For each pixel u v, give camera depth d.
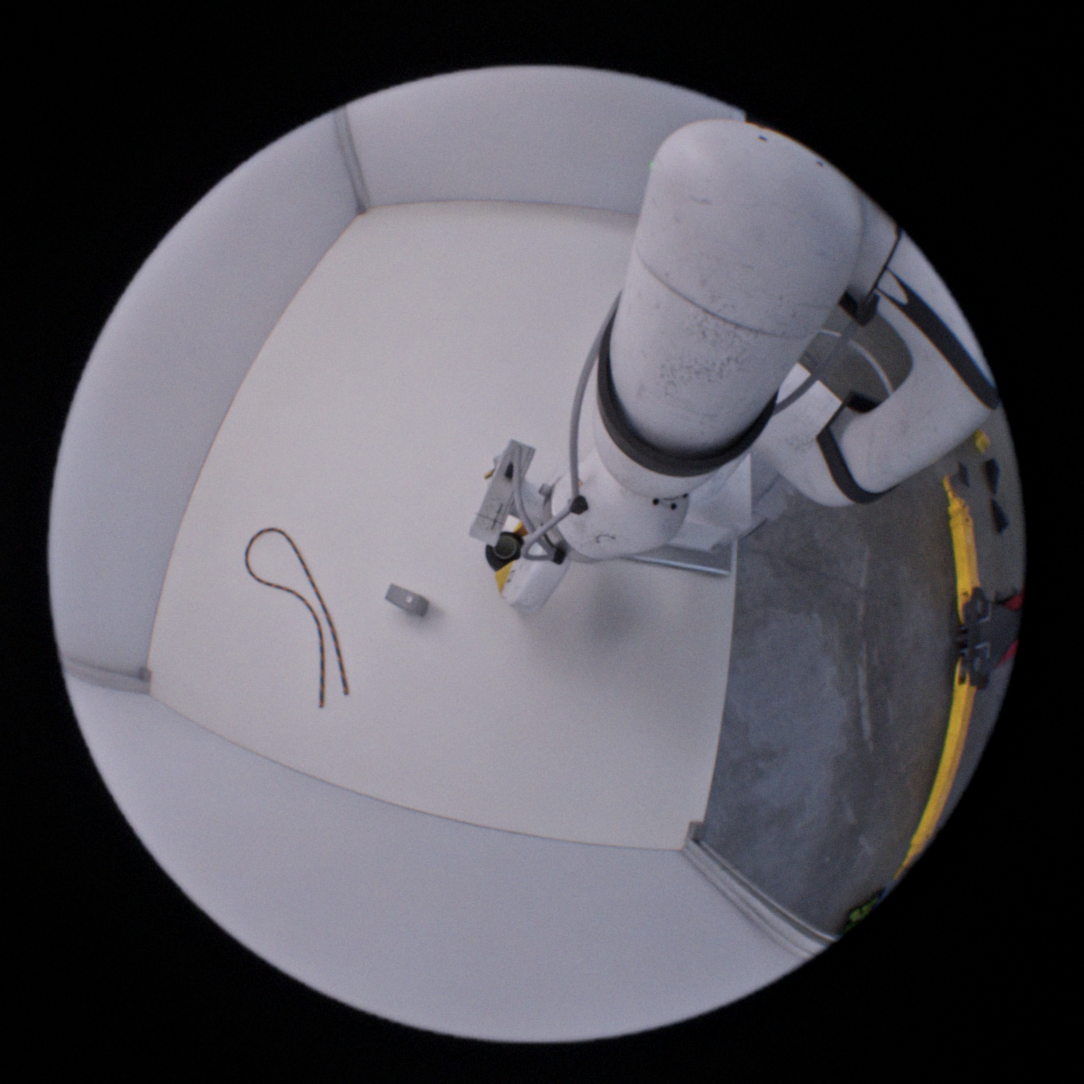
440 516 0.561
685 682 0.497
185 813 0.223
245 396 0.633
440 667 0.506
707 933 0.225
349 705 0.492
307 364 0.646
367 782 0.464
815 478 0.282
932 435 0.153
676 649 0.509
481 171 0.709
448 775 0.469
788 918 0.203
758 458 1.517
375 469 0.583
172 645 0.508
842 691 1.261
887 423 0.195
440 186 0.753
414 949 0.178
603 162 0.650
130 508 0.444
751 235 0.090
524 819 0.453
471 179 0.732
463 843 0.385
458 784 0.466
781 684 1.279
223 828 0.238
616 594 0.530
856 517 1.448
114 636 0.422
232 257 0.491
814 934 0.157
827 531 1.431
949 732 1.108
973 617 1.152
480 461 0.583
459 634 0.517
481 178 0.728
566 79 0.419
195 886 0.129
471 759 0.474
